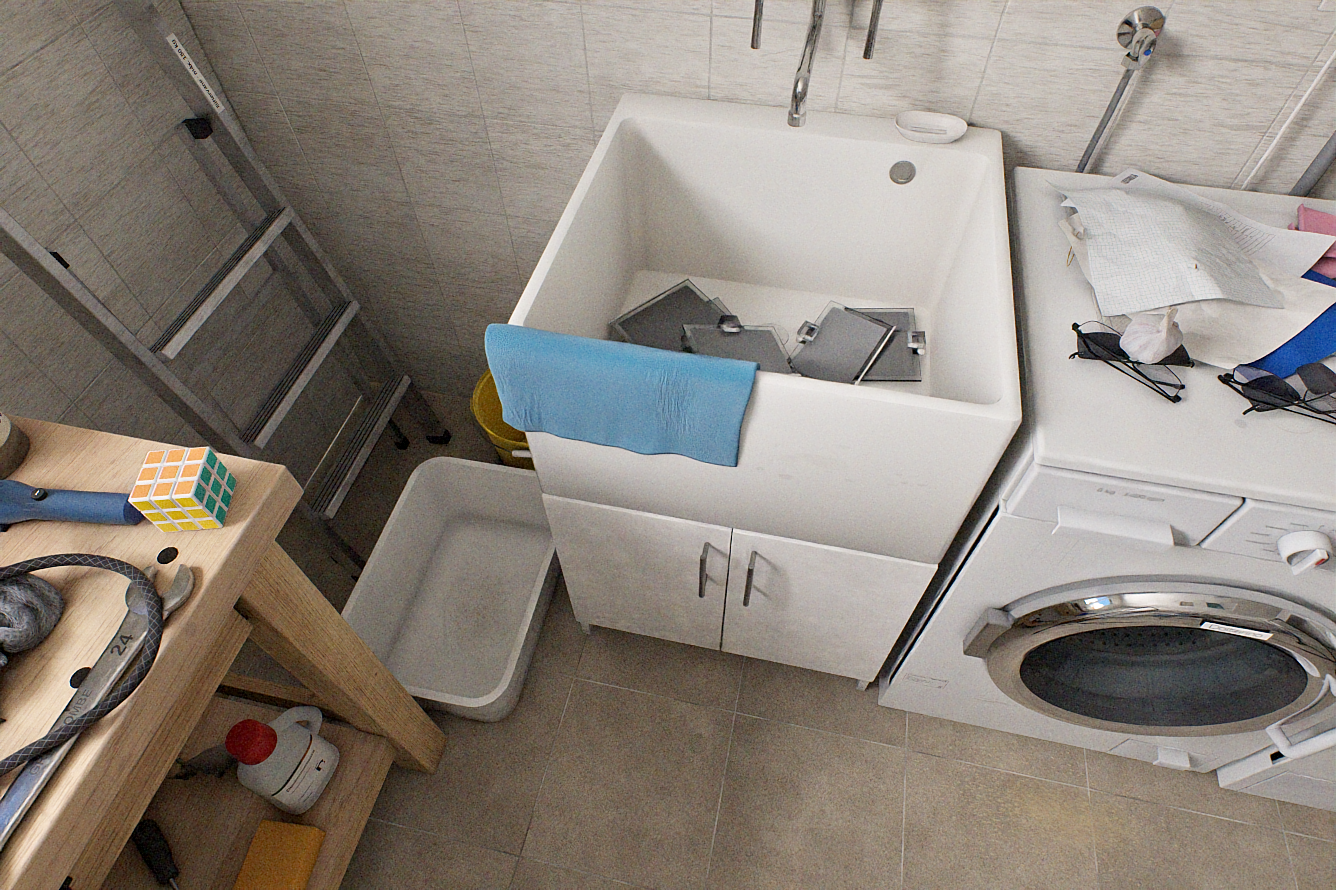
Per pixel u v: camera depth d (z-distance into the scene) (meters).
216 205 1.406
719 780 1.405
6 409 1.090
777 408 0.849
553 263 0.954
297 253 1.446
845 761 1.422
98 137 1.158
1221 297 0.882
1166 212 0.961
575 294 1.062
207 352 1.317
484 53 1.212
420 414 1.799
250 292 1.530
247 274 1.513
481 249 1.552
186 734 0.766
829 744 1.441
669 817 1.368
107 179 1.184
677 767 1.419
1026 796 1.381
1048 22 1.005
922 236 1.212
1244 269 0.934
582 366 0.856
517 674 1.430
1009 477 0.887
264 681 1.294
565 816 1.371
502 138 1.331
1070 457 0.794
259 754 1.013
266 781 1.041
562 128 1.289
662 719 1.473
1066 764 1.413
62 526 0.722
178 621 0.662
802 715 1.474
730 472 0.968
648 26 1.123
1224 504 0.794
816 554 1.083
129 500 0.671
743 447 0.920
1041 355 0.882
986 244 1.001
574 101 1.245
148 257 1.281
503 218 1.474
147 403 1.328
